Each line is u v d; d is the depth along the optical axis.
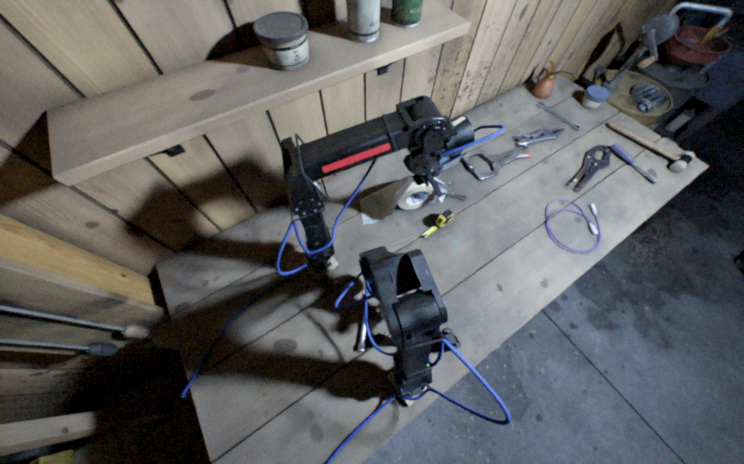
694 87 1.416
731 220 1.930
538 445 1.300
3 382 0.861
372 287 0.673
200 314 0.766
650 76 1.469
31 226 0.571
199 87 0.481
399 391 0.589
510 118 1.180
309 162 0.434
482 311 0.777
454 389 1.410
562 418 1.353
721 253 1.803
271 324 0.754
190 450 1.280
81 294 0.569
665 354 1.500
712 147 2.282
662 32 1.146
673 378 1.443
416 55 0.812
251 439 0.630
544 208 0.952
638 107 1.347
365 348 0.726
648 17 1.578
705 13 1.648
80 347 0.654
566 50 1.316
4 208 0.521
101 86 0.469
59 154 0.401
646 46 1.209
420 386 0.607
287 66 0.498
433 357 0.717
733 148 2.279
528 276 0.829
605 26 1.358
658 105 1.340
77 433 0.949
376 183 0.999
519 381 1.430
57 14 0.386
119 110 0.450
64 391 1.092
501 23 0.916
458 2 0.755
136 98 0.465
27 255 0.523
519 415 1.357
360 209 0.943
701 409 1.376
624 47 1.720
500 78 1.171
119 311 0.673
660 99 1.350
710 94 1.608
